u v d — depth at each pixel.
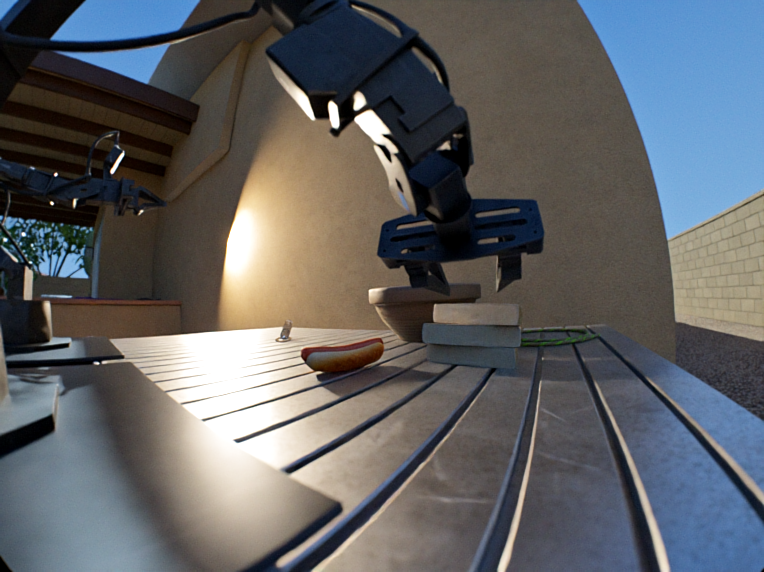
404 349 0.547
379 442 0.172
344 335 0.850
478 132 0.929
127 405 0.141
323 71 0.132
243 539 0.056
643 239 0.640
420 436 0.177
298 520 0.068
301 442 0.171
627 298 0.661
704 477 0.064
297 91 0.142
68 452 0.069
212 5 1.521
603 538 0.062
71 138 1.893
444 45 1.010
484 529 0.084
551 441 0.144
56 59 1.008
